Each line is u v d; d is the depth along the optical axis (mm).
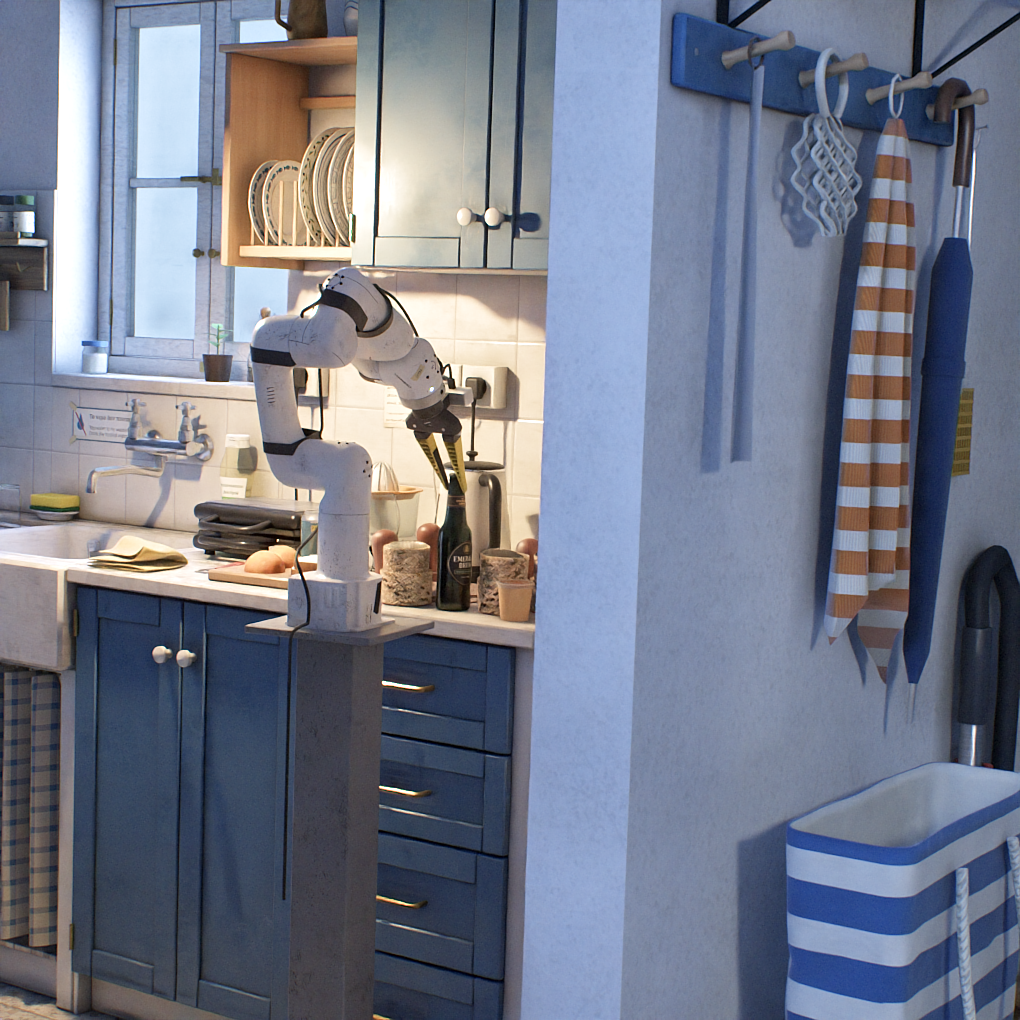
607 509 2053
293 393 3185
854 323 2315
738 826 2267
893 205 2330
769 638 2293
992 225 2750
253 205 4063
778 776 2341
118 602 3807
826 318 2348
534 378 3971
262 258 4164
